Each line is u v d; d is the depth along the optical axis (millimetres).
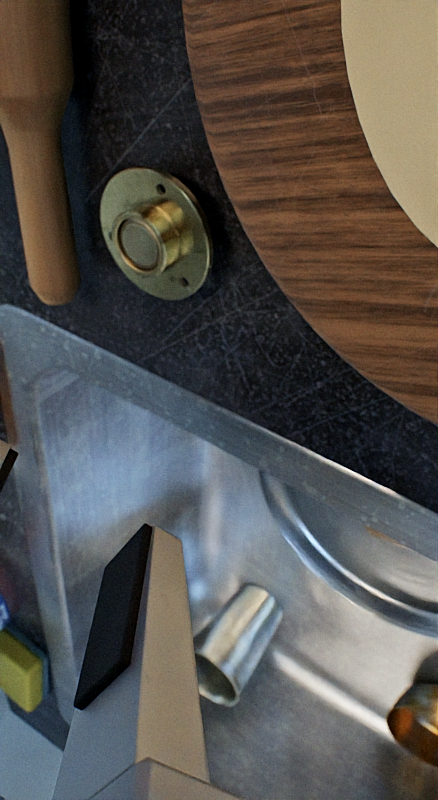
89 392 485
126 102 277
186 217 263
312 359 292
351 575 644
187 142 270
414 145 182
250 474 656
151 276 278
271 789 687
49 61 255
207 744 717
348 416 297
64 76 264
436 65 168
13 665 652
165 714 103
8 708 859
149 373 358
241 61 201
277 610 738
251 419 333
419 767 704
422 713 696
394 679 698
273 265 232
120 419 533
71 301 363
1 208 356
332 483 322
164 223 266
